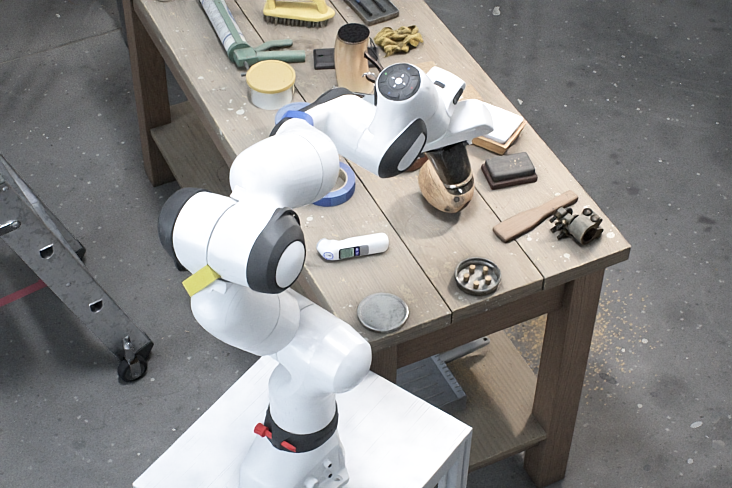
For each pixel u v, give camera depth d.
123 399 3.563
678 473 3.413
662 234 3.979
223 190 3.774
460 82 2.380
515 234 2.811
